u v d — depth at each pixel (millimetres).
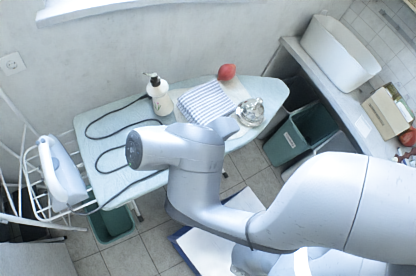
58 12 406
